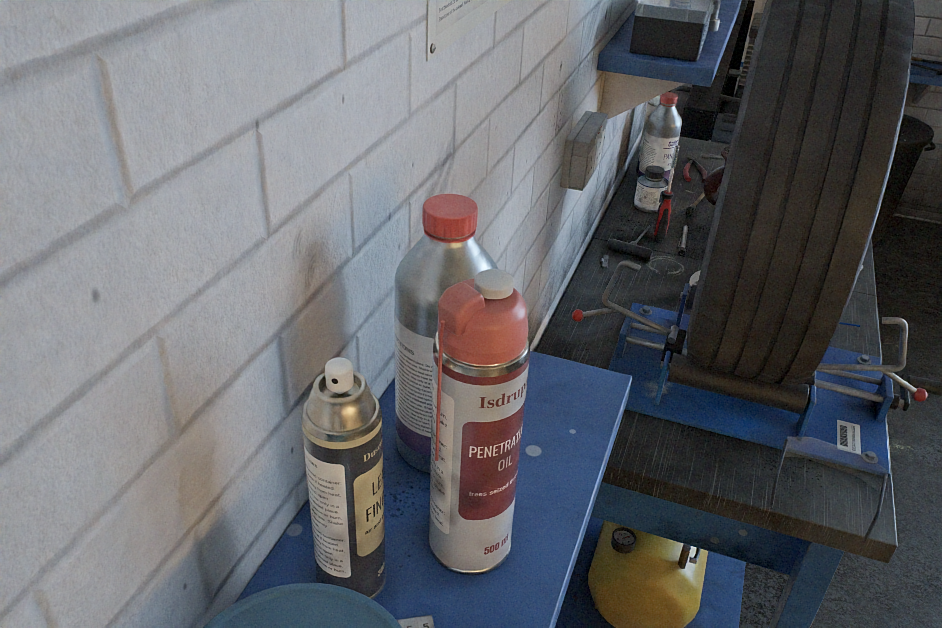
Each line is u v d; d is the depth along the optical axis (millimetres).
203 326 480
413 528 657
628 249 1796
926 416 2725
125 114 380
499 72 918
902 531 2311
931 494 2433
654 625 1658
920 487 2455
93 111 361
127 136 385
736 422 1353
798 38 998
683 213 1984
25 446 368
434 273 605
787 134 972
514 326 506
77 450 401
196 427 497
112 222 388
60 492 397
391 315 770
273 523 630
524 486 698
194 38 414
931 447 2601
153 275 426
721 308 1072
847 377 1406
